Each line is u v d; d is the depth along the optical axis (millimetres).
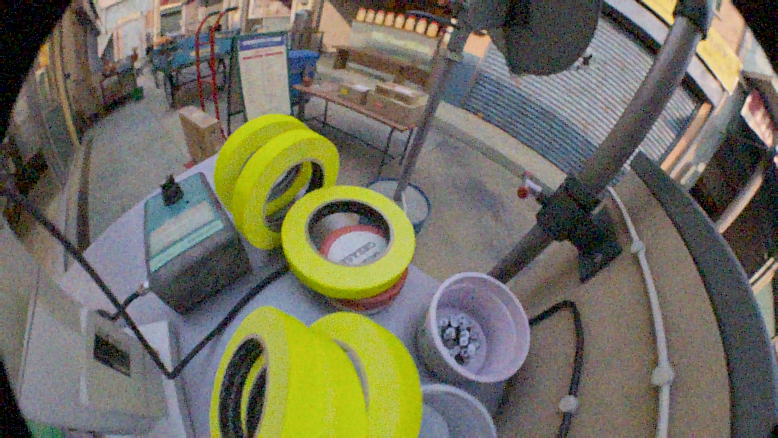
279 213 268
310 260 181
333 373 101
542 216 231
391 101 1209
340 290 177
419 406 103
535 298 299
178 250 139
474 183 1979
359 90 1262
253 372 139
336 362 110
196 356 147
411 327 230
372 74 3166
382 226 241
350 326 143
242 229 169
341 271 183
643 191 158
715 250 54
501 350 207
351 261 214
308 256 183
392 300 220
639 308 112
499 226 1701
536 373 190
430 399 168
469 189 1890
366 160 1742
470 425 148
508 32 479
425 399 171
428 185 1751
